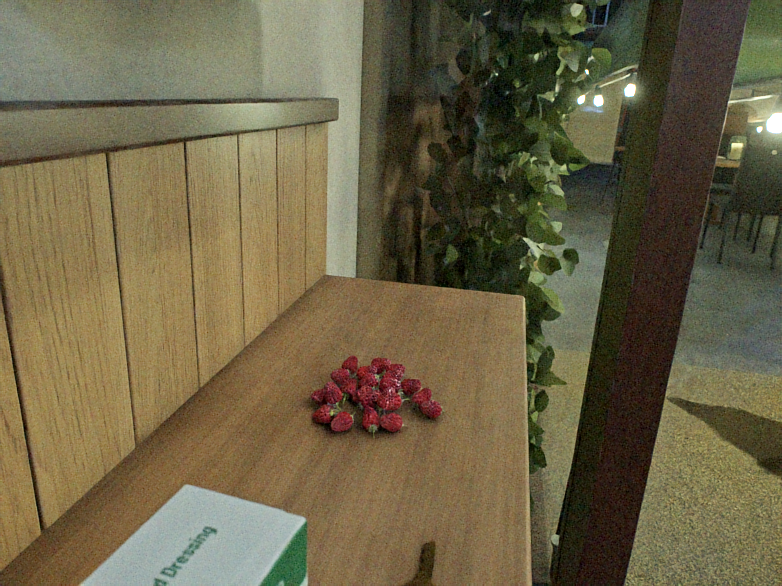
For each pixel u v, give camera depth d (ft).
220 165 1.764
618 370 2.884
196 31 1.603
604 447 3.019
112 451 1.398
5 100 1.031
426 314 2.470
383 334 2.248
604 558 3.214
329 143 2.860
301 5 2.319
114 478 1.372
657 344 2.808
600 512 3.135
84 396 1.280
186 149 1.575
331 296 2.626
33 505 1.167
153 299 1.496
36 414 1.148
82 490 1.307
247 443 1.529
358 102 3.296
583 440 3.567
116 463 1.419
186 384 1.707
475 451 1.543
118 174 1.311
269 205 2.159
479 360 2.070
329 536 1.228
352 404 1.742
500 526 1.280
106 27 1.259
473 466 1.481
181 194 1.571
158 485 1.355
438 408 1.674
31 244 1.091
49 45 1.113
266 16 2.021
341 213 3.201
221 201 1.795
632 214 2.884
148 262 1.458
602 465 3.052
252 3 1.908
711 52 2.408
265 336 2.179
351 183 3.336
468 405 1.768
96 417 1.327
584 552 3.228
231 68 1.818
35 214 1.092
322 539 1.219
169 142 1.408
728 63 2.407
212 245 1.769
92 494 1.316
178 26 1.518
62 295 1.182
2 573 1.098
